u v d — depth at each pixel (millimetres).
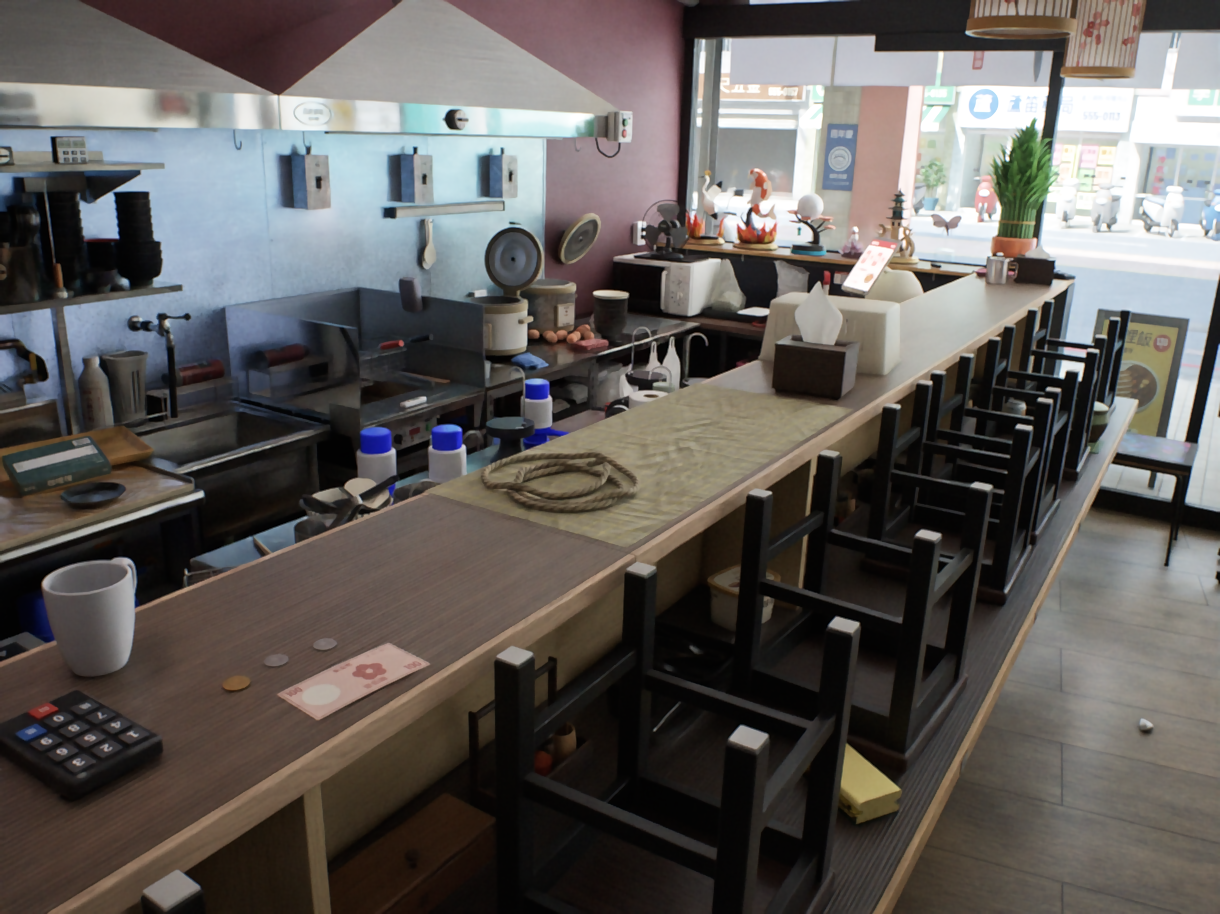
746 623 1663
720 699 1286
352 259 3672
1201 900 2278
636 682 1343
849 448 2954
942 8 4621
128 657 1034
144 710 954
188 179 3037
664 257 5064
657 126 5322
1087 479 2984
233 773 865
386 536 1387
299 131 3355
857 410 2122
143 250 2659
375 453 2312
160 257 2715
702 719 1685
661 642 1934
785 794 1065
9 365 2683
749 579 1639
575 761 1523
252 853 1013
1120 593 3896
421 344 3613
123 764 848
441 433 2337
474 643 1104
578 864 1289
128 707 957
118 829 789
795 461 1818
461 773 1521
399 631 1125
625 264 5084
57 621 974
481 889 1286
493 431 2656
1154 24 4178
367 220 3697
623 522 1463
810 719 1633
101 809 812
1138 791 2676
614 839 1338
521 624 1150
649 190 5379
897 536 2412
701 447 1830
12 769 857
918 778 1541
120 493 2351
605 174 4988
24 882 728
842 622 1178
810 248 5085
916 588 1467
